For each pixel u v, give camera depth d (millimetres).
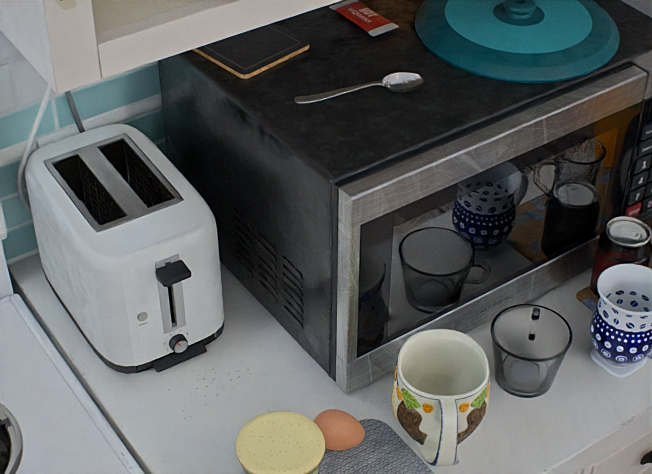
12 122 1354
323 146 1166
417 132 1186
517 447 1241
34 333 1367
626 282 1308
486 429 1261
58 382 1312
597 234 1409
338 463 1219
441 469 1218
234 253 1395
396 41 1324
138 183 1382
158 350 1306
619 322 1264
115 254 1212
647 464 1456
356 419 1227
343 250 1155
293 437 1117
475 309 1337
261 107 1219
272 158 1211
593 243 1413
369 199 1119
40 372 1324
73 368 1345
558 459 1228
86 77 990
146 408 1281
